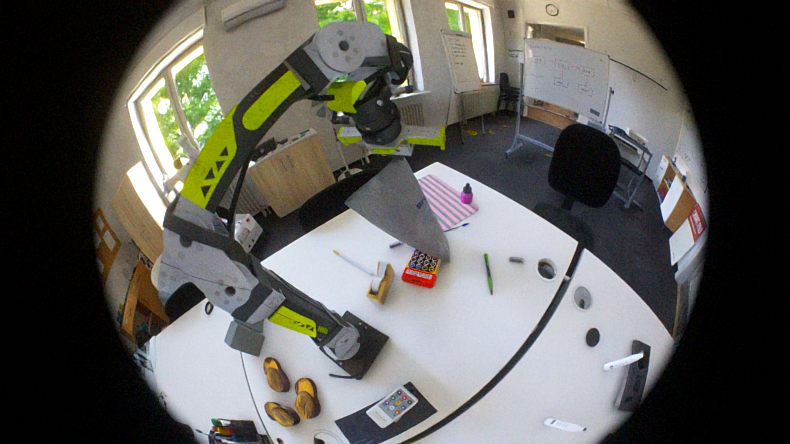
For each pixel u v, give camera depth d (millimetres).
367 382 310
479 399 243
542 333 313
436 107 2986
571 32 2687
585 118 2305
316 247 661
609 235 1034
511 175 1966
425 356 347
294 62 96
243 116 86
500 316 380
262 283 139
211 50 736
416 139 262
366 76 173
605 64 574
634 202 1092
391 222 437
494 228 593
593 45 1123
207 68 913
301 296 233
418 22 1884
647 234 768
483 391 295
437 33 2129
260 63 1261
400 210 421
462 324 390
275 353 358
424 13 1810
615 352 148
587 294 328
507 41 2773
